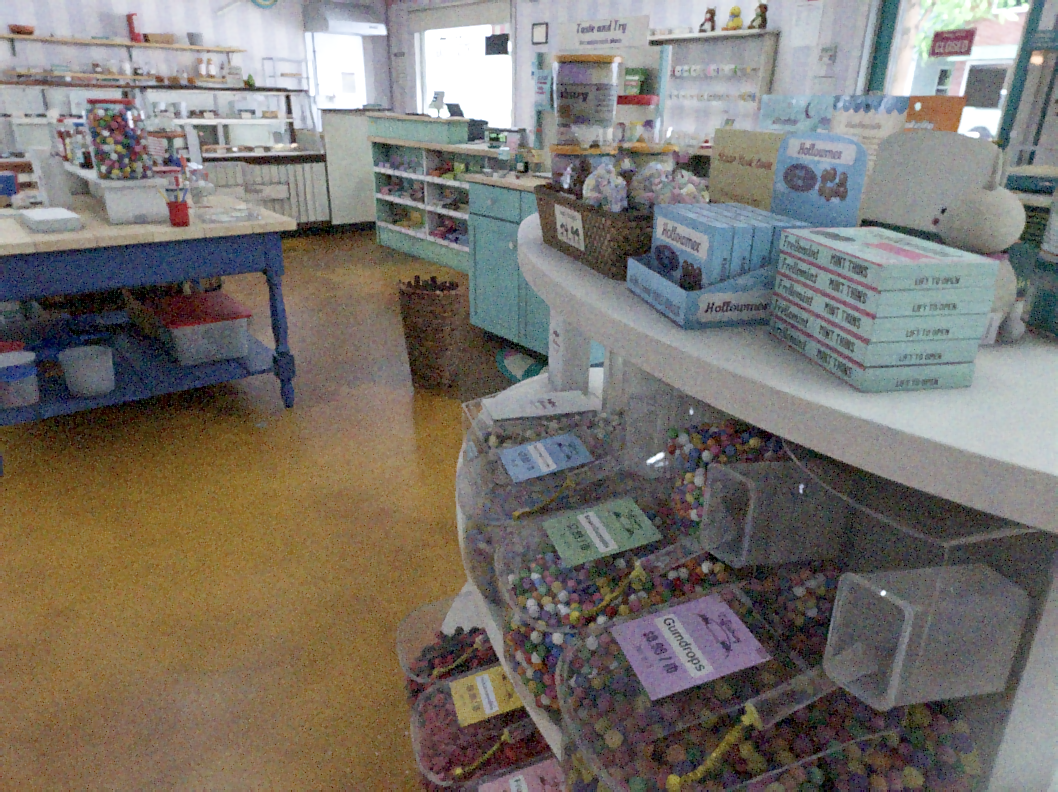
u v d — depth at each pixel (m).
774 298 0.705
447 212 5.596
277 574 2.094
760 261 0.726
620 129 1.433
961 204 0.670
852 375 0.588
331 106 10.174
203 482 2.577
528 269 1.058
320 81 9.987
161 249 2.679
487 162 5.069
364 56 10.267
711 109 6.452
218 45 9.001
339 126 6.750
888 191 0.895
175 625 1.894
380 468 2.687
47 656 1.792
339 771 1.496
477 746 1.157
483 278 3.919
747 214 0.780
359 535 2.281
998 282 0.673
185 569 2.112
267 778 1.481
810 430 0.570
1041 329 0.718
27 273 2.459
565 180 1.113
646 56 3.328
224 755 1.530
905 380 0.581
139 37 8.398
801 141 0.809
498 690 1.209
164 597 1.997
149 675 1.735
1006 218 0.655
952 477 0.499
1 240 2.403
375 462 2.730
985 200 0.659
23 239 2.426
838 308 0.602
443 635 1.440
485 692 1.209
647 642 0.705
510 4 8.177
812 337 0.645
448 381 3.428
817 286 0.632
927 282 0.554
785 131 1.144
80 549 2.200
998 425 0.525
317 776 1.485
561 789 1.035
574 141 1.194
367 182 7.073
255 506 2.433
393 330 4.247
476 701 1.195
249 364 3.107
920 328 0.567
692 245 0.753
